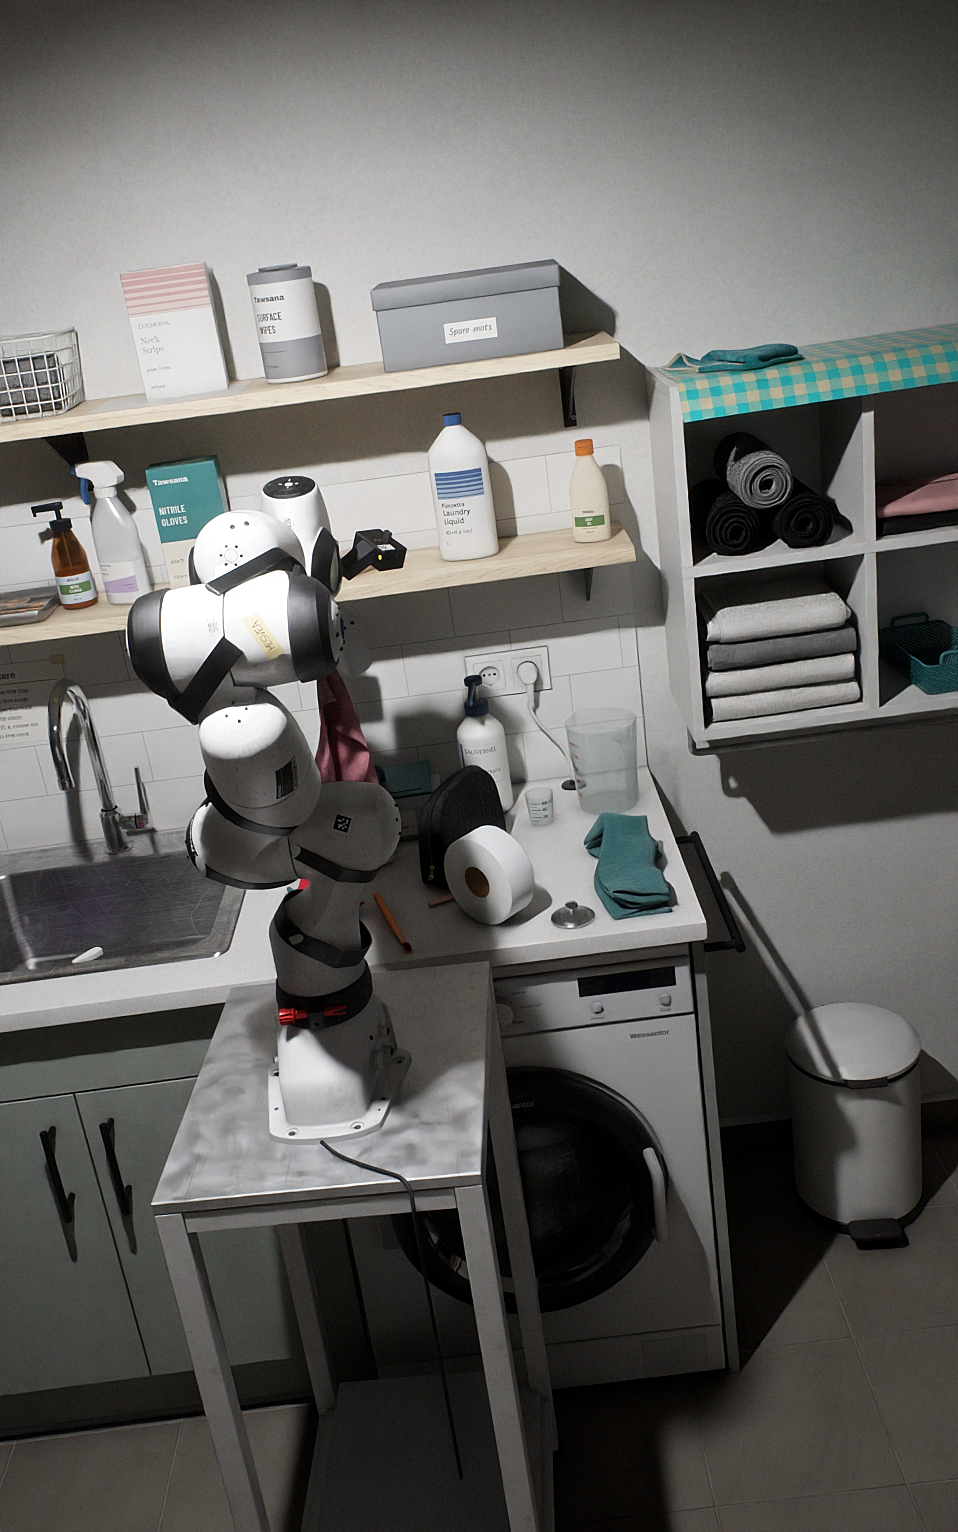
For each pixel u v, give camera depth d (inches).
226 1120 67.70
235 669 54.49
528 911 84.67
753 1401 92.91
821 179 89.14
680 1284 91.96
